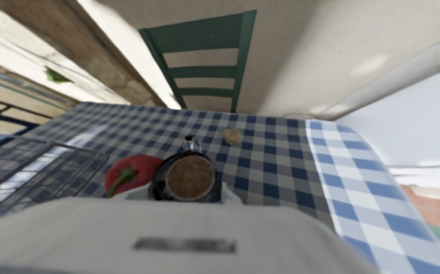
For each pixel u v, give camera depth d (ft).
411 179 1.662
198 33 0.969
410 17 1.001
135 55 2.076
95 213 0.185
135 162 0.451
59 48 1.539
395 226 0.370
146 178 0.425
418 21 1.012
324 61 1.483
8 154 0.876
